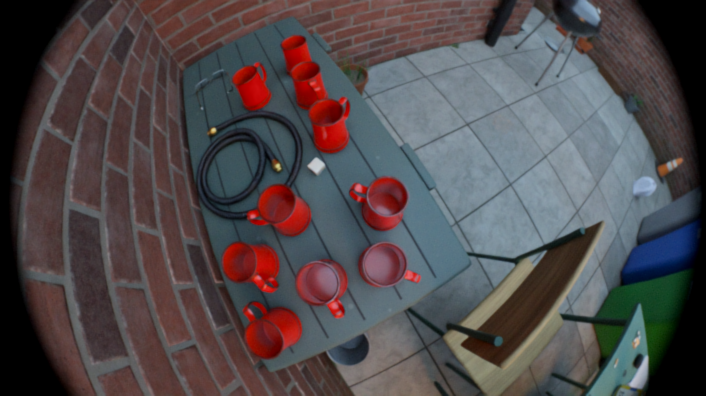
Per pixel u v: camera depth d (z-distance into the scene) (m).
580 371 0.781
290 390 0.481
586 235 0.336
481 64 1.479
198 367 0.268
